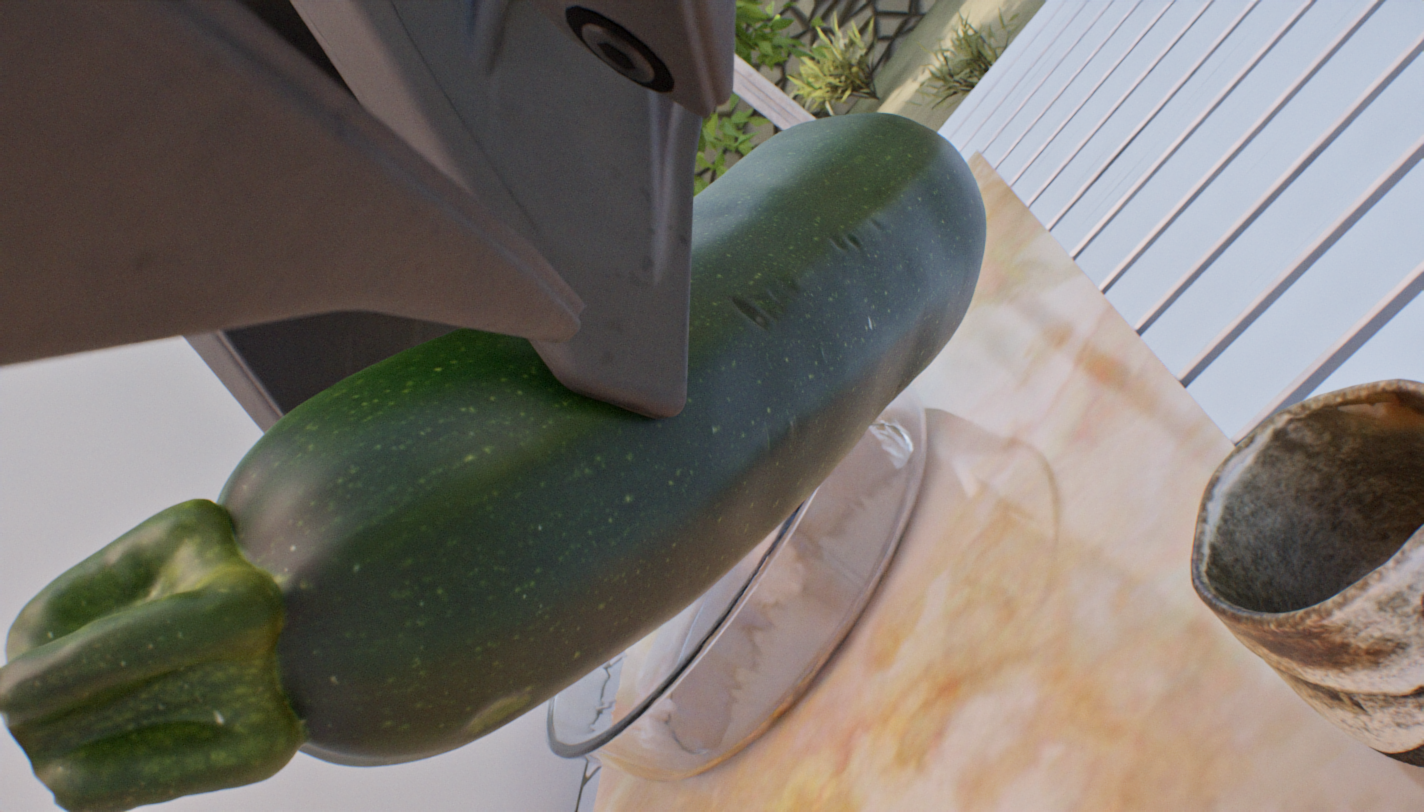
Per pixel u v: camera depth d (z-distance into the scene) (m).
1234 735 0.268
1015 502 0.426
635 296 0.105
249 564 0.086
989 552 0.419
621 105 0.117
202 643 0.079
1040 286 0.531
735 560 0.122
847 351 0.142
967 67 3.961
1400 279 0.318
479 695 0.091
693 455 0.110
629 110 0.117
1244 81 0.481
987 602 0.399
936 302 0.178
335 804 0.541
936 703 0.387
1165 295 0.427
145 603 0.080
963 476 0.477
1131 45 0.634
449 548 0.088
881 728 0.408
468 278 0.055
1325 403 0.228
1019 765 0.329
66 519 0.568
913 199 0.181
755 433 0.120
